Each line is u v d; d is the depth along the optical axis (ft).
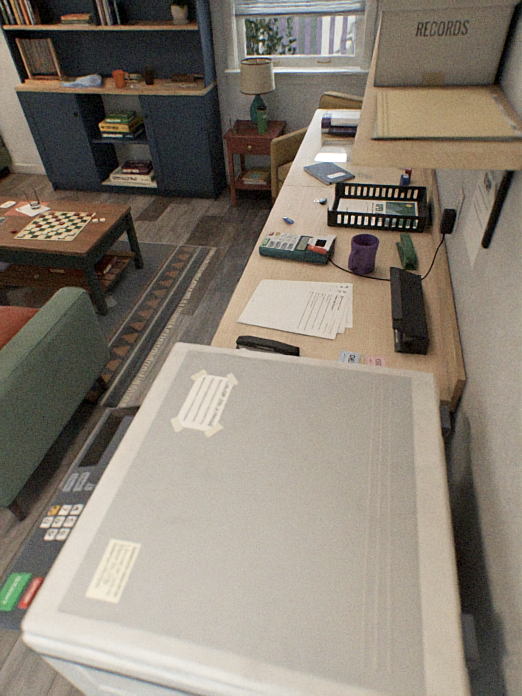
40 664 4.810
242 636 1.822
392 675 1.712
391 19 3.222
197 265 10.526
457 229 4.179
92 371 6.862
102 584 1.992
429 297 4.349
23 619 2.099
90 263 8.479
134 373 7.933
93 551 2.102
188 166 12.601
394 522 2.141
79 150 13.022
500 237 2.866
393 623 1.835
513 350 2.406
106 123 12.501
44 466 6.604
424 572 1.976
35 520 5.991
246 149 11.648
